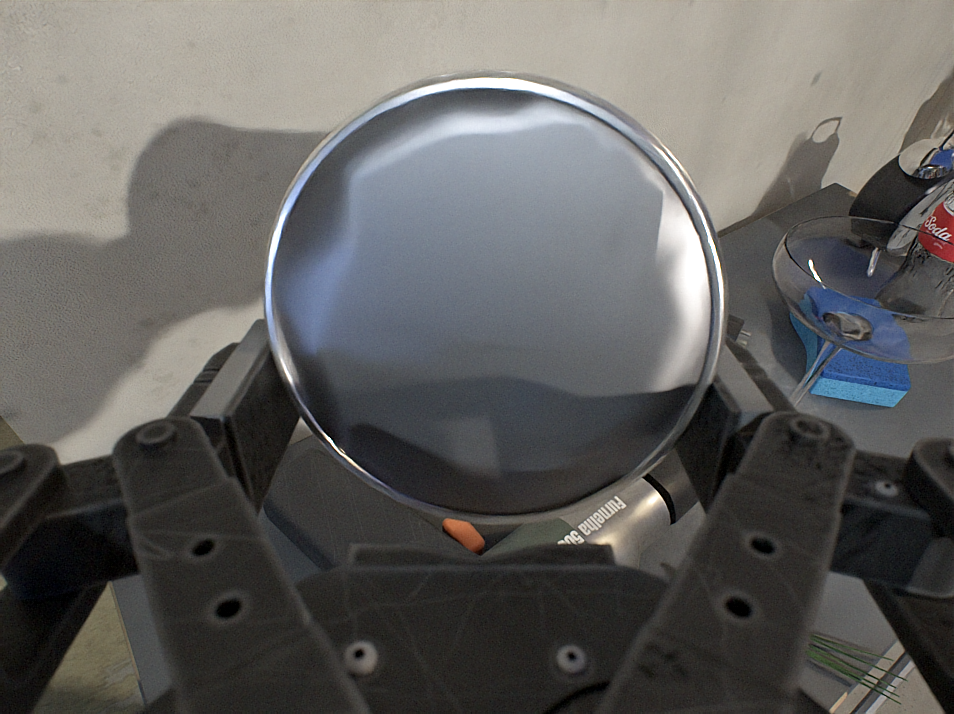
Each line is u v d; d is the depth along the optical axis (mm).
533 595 65
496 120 93
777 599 57
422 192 98
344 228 102
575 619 62
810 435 84
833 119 639
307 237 103
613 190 93
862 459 89
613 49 392
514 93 91
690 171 540
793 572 59
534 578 67
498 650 59
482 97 92
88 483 87
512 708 54
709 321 97
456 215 99
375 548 72
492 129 93
